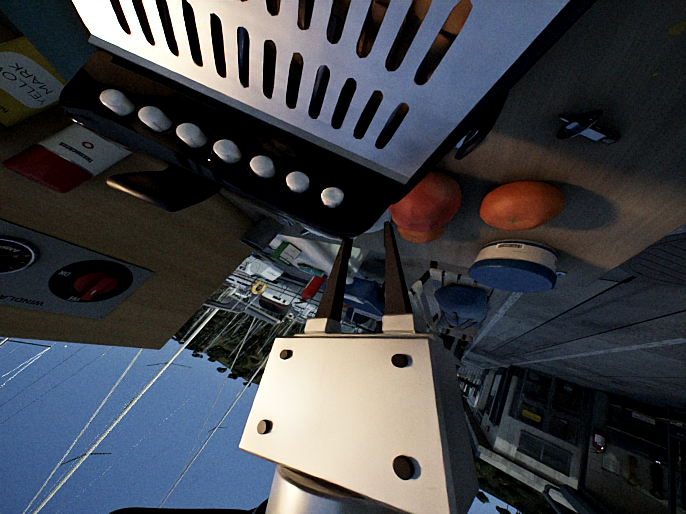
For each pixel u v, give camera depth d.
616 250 0.255
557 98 0.153
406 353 0.088
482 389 10.096
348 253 0.177
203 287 0.615
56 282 0.399
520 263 0.274
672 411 3.673
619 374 3.167
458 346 6.131
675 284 1.202
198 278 0.597
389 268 0.139
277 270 6.495
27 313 0.386
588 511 3.477
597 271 0.300
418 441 0.069
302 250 1.489
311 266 1.854
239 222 0.641
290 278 7.314
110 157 0.345
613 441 4.355
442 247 0.397
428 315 1.973
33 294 0.383
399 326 0.109
